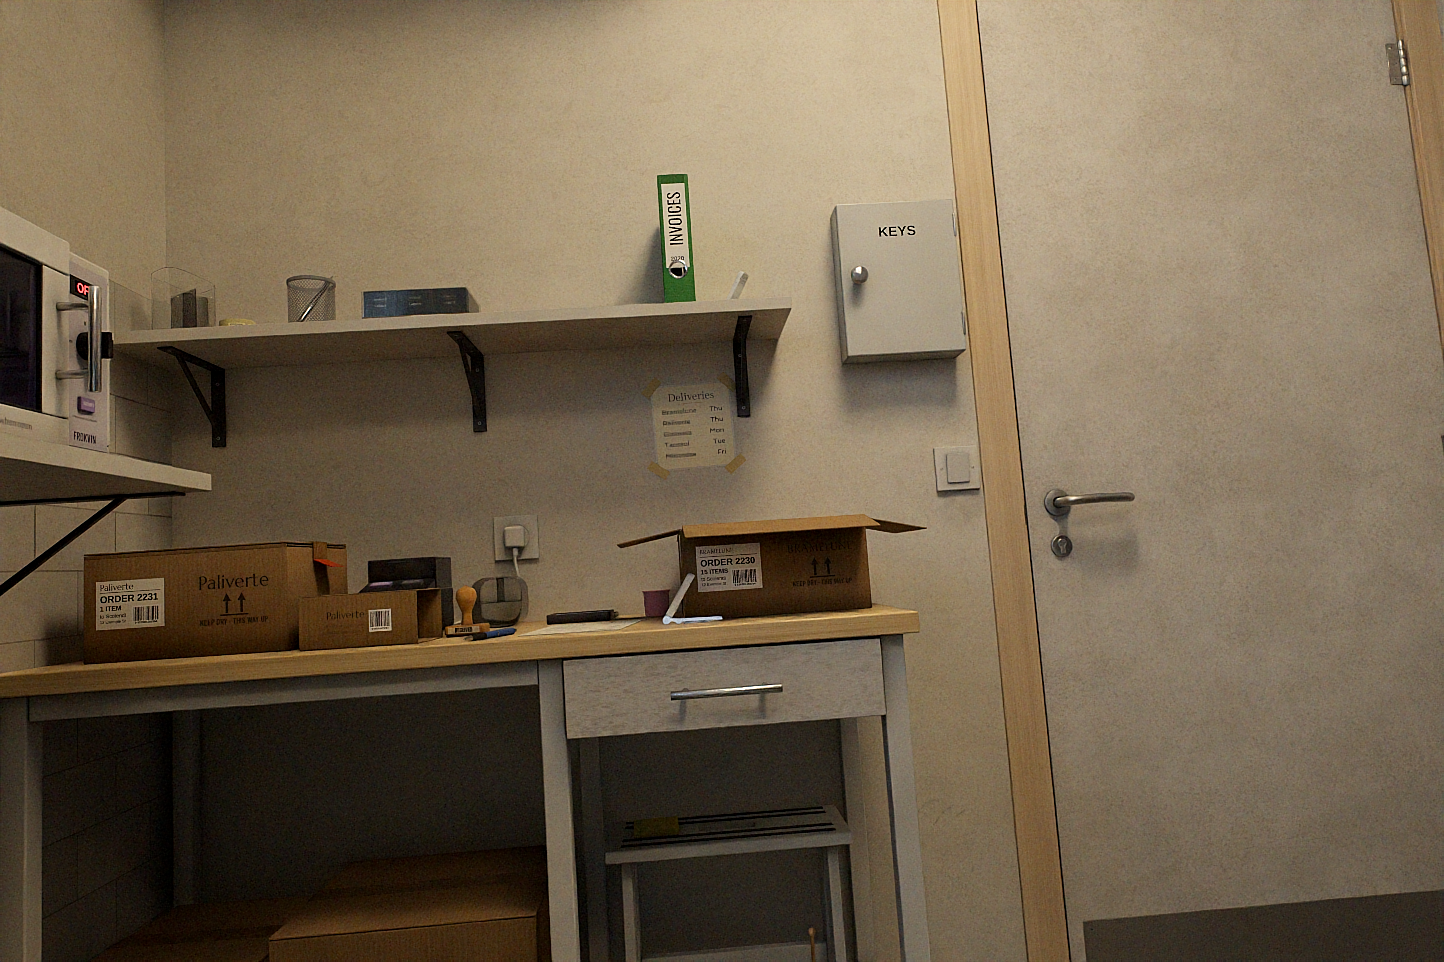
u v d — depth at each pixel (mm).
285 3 1896
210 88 1871
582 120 1900
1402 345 1933
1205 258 1933
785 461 1848
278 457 1804
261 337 1609
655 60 1920
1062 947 1767
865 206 1832
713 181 1899
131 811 1598
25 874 1257
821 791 1786
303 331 1606
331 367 1826
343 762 1752
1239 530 1877
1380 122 1981
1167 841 1808
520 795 1760
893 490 1852
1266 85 1978
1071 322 1906
